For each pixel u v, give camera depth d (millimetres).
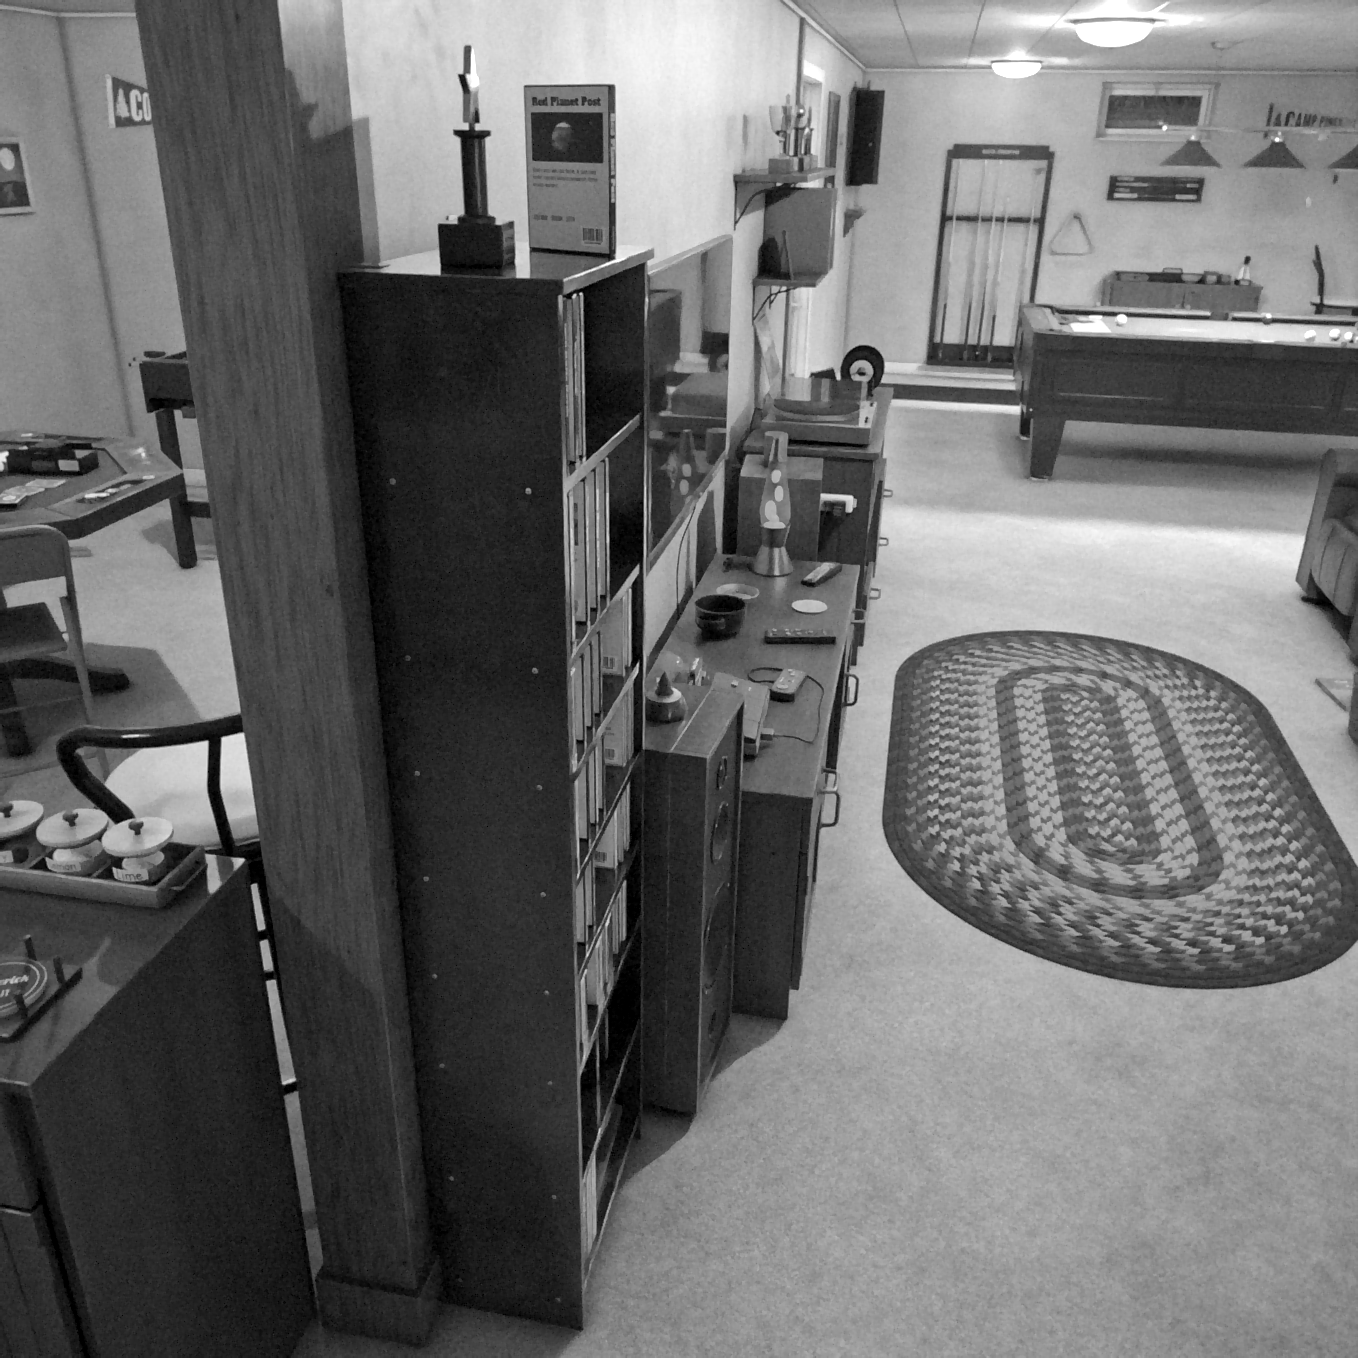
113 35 5476
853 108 8029
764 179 3722
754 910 2470
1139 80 8504
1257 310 8943
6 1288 1315
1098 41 5125
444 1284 1917
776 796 2337
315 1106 1709
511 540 1366
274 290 1230
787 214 4470
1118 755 3690
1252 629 4680
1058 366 6327
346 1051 1652
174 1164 1473
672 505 2633
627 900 2036
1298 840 3260
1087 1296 1965
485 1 1646
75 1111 1275
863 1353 1867
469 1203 1828
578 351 1397
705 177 3304
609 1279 1981
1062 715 3944
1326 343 6110
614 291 1629
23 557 3104
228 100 1162
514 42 1770
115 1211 1363
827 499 4038
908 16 5078
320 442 1289
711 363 2944
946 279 9229
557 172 1475
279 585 1371
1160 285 8695
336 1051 1656
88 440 4052
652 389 2323
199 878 1516
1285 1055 2493
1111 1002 2638
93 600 4778
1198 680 4222
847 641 3297
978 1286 1979
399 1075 1680
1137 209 8834
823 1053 2477
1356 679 3772
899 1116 2321
